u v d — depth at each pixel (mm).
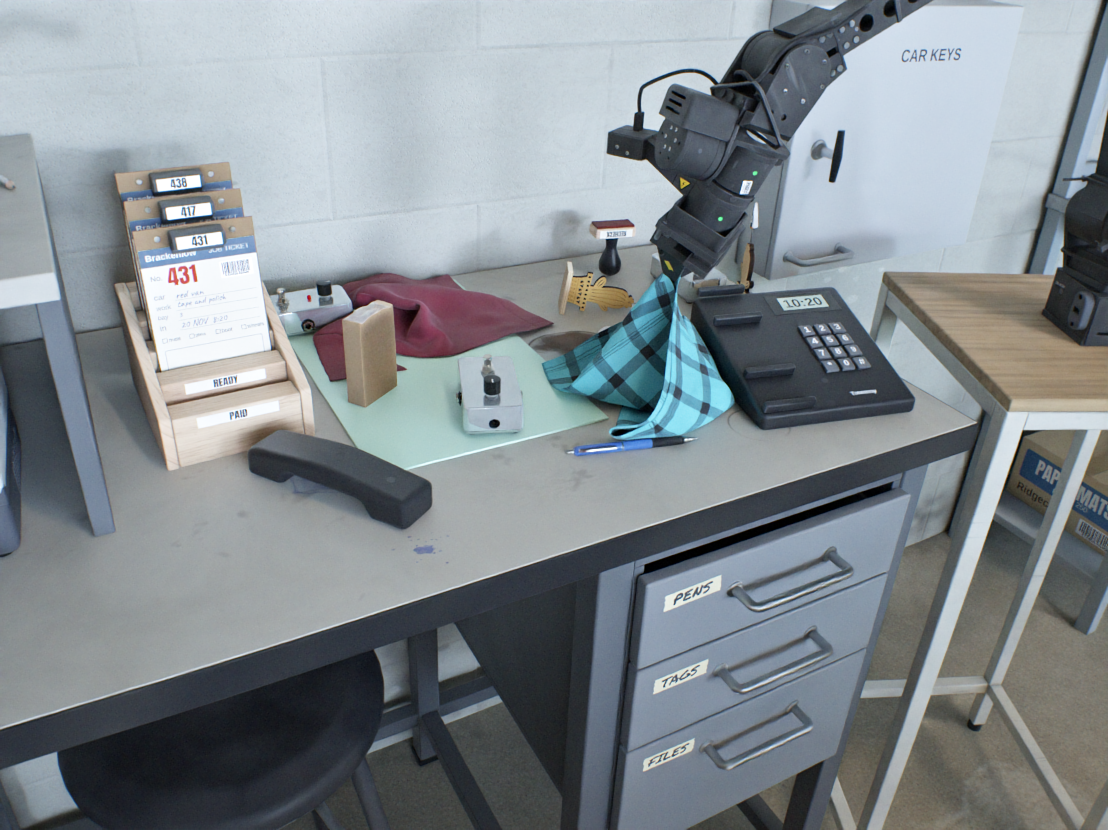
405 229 1253
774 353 1036
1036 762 1575
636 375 976
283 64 1082
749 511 879
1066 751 1760
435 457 896
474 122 1231
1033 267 1983
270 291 1201
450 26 1157
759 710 1086
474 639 1377
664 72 1338
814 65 822
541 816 1599
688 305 1255
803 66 819
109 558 751
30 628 677
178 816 823
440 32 1155
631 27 1278
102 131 1021
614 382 976
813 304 1107
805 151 1413
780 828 1450
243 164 1112
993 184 1820
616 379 976
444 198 1260
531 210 1335
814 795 1315
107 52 987
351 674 971
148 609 702
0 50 939
